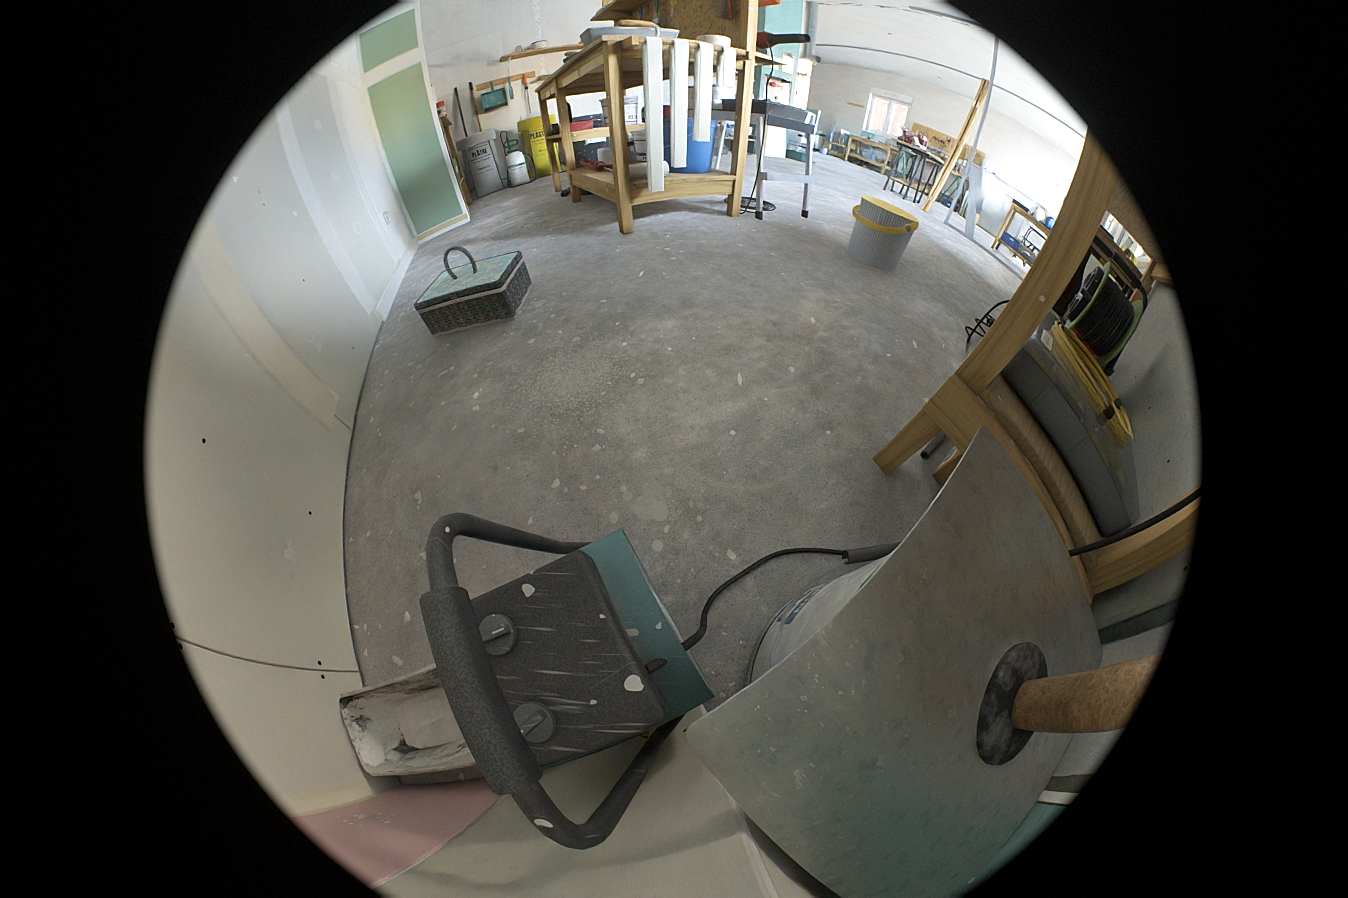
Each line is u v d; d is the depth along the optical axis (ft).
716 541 1.418
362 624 1.076
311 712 0.418
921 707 0.309
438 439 1.727
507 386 1.946
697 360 2.040
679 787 0.440
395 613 1.149
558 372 1.999
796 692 0.357
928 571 0.435
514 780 0.207
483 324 2.344
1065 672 0.221
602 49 1.305
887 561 0.452
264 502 0.692
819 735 0.316
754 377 1.961
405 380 2.051
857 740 0.301
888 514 1.460
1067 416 0.592
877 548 0.892
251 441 0.654
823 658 0.380
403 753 0.700
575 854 0.241
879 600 0.419
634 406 1.834
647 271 2.727
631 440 1.709
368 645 1.020
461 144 4.598
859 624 0.402
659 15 1.463
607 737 0.421
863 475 1.586
